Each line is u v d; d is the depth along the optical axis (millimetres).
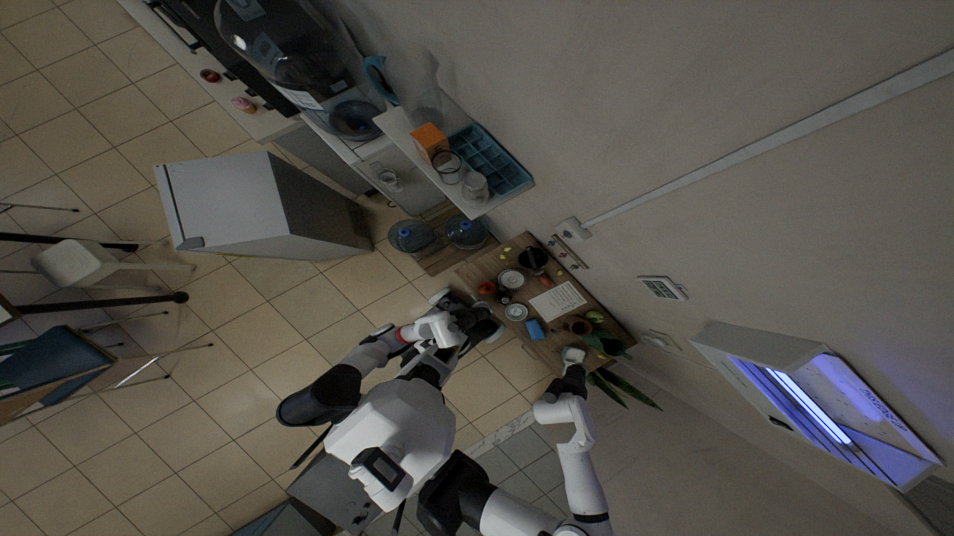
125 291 1794
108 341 1772
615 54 295
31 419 1722
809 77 199
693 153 313
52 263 1383
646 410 1367
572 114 415
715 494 894
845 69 184
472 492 559
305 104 728
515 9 350
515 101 503
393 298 1894
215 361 1804
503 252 1090
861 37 170
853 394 392
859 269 271
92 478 1726
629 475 1102
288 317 1846
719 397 875
